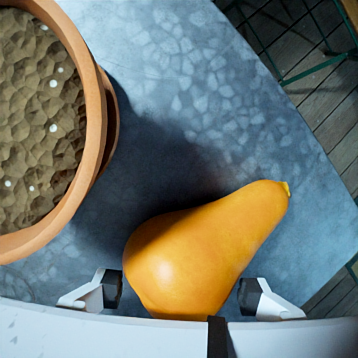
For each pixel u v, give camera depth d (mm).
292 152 183
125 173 169
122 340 88
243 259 140
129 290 188
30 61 77
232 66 163
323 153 187
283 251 201
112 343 86
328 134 1145
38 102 78
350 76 1099
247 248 141
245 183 183
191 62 159
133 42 151
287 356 84
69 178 87
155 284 120
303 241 202
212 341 87
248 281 146
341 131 1153
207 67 161
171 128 167
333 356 82
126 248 141
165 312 126
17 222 86
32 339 81
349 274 1370
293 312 118
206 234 133
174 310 122
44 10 64
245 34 991
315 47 1051
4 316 88
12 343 77
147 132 165
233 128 173
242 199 155
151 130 165
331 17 1021
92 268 180
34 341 81
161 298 120
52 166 83
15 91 78
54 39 76
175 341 90
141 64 155
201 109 167
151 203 176
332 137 1152
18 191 85
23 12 71
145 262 125
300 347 88
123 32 149
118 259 181
